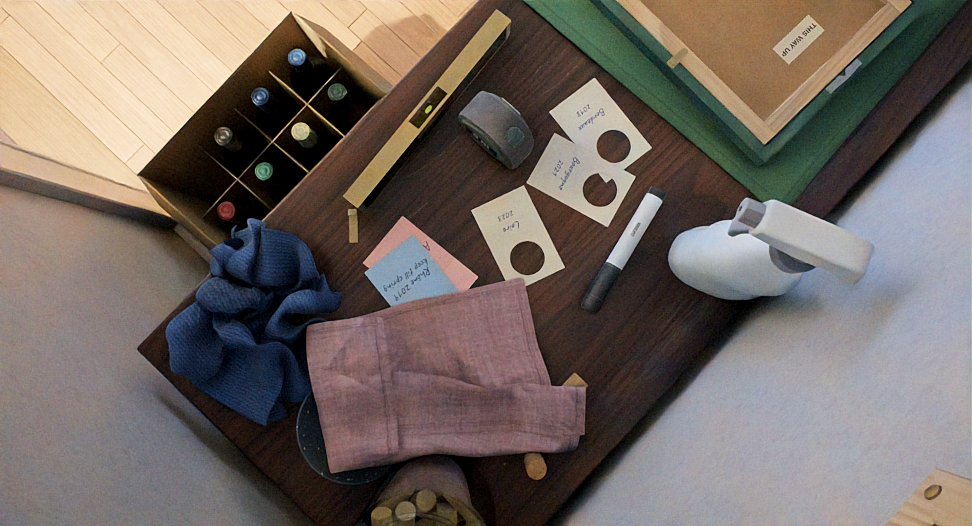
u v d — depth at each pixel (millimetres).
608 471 711
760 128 708
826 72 713
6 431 497
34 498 464
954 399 357
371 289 716
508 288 715
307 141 1213
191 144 1231
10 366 566
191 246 1350
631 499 604
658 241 721
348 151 729
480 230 722
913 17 717
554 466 701
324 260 719
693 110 728
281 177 1239
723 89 711
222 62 1523
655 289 717
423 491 638
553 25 737
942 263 477
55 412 561
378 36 1522
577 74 736
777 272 548
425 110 699
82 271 840
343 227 722
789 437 464
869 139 730
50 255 807
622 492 634
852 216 705
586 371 710
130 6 1528
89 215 1033
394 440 665
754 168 723
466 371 691
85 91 1511
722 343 730
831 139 726
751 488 453
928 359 403
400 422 677
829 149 725
